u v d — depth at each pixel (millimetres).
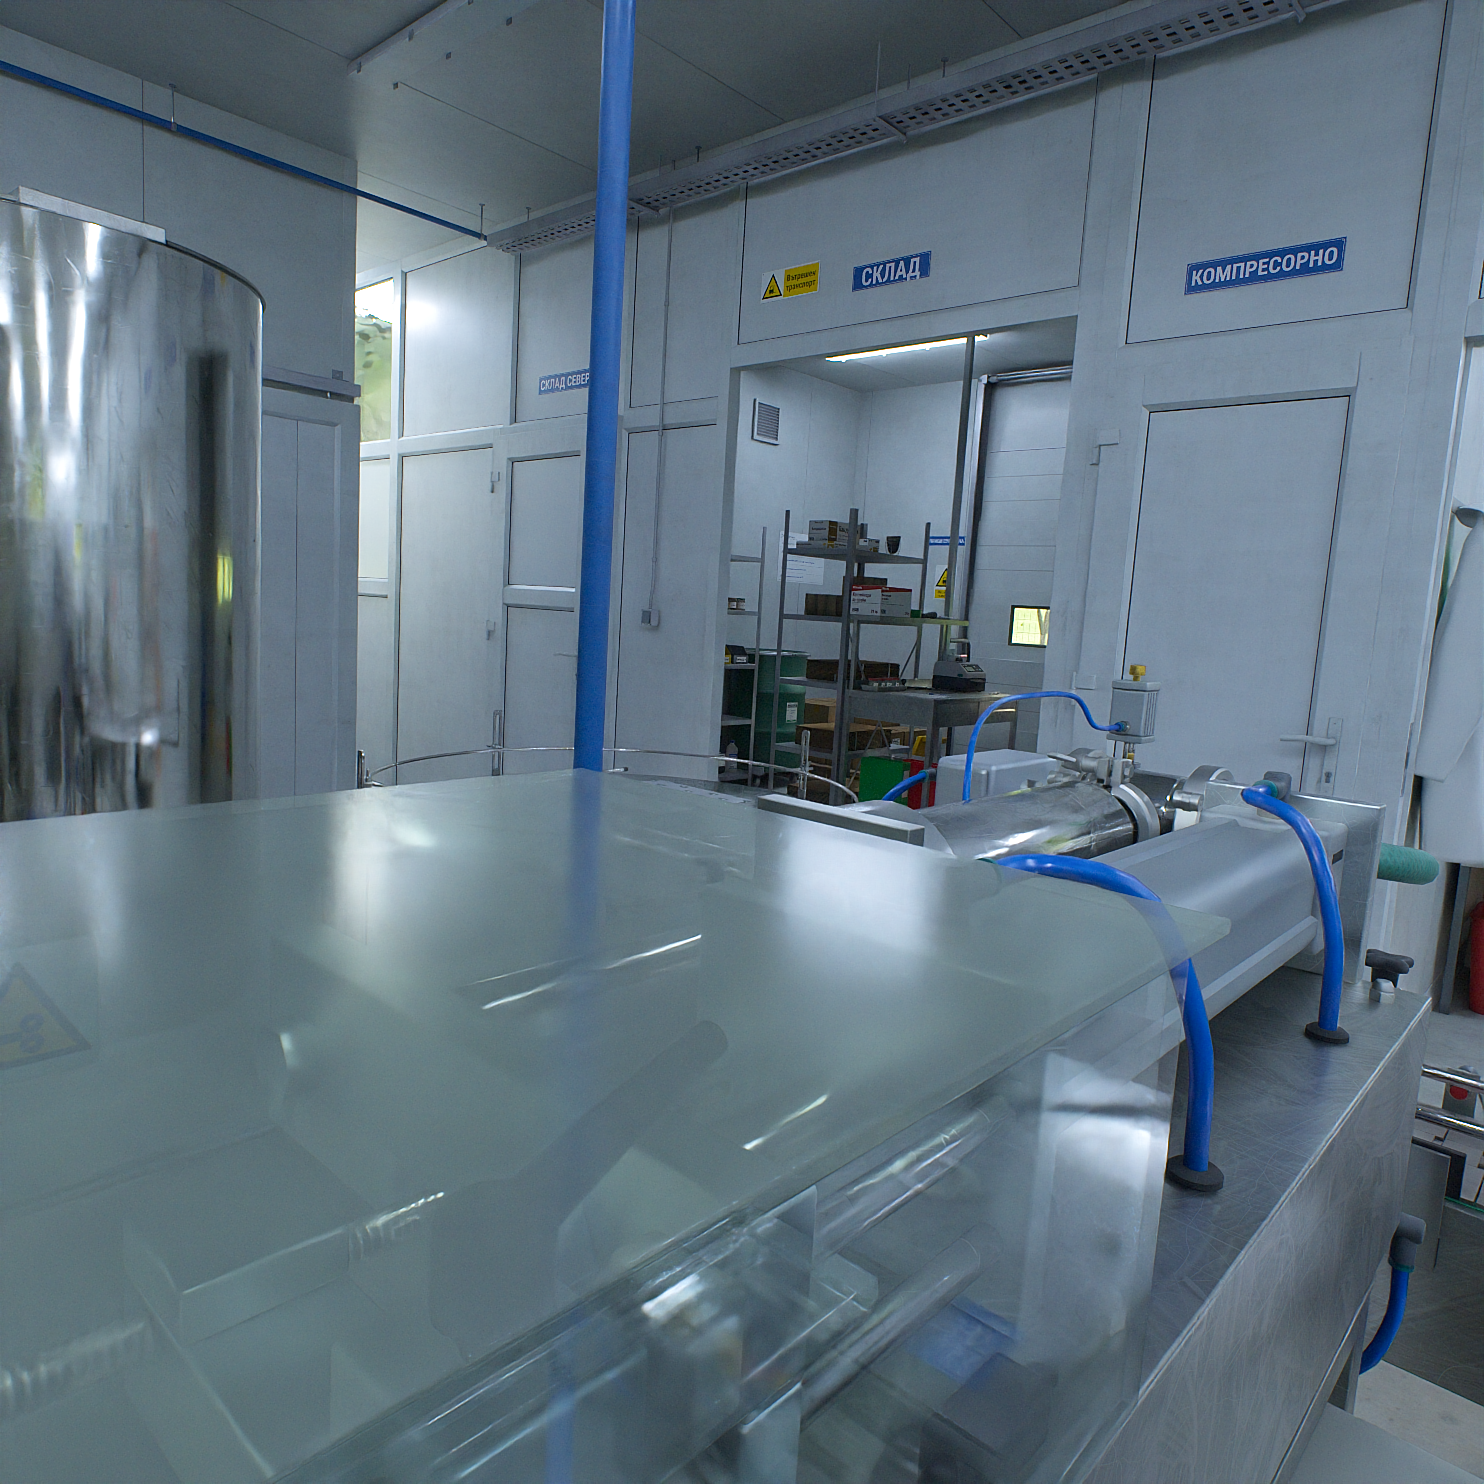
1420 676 2728
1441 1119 875
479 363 5487
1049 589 7607
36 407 2170
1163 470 3103
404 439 5991
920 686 6126
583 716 710
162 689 2429
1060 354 7146
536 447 5002
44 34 3668
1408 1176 879
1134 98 3100
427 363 5828
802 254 4000
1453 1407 1798
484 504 5520
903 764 5665
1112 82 3141
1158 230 3094
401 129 4256
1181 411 3059
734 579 7877
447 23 3356
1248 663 2968
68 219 2163
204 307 2433
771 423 7934
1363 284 2744
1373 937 2784
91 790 2328
